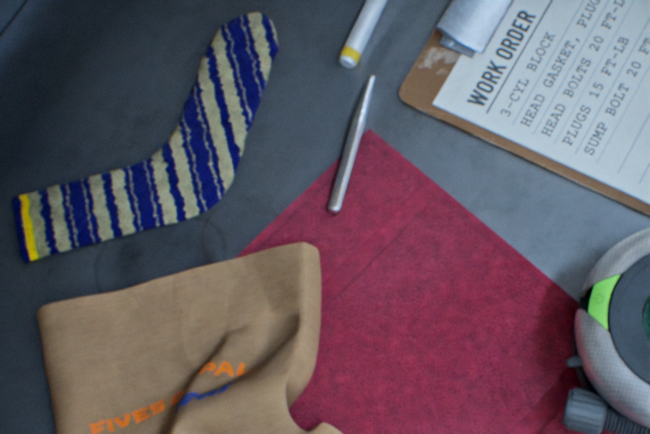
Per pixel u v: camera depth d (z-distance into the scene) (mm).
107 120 888
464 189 854
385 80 884
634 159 848
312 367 775
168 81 895
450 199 847
